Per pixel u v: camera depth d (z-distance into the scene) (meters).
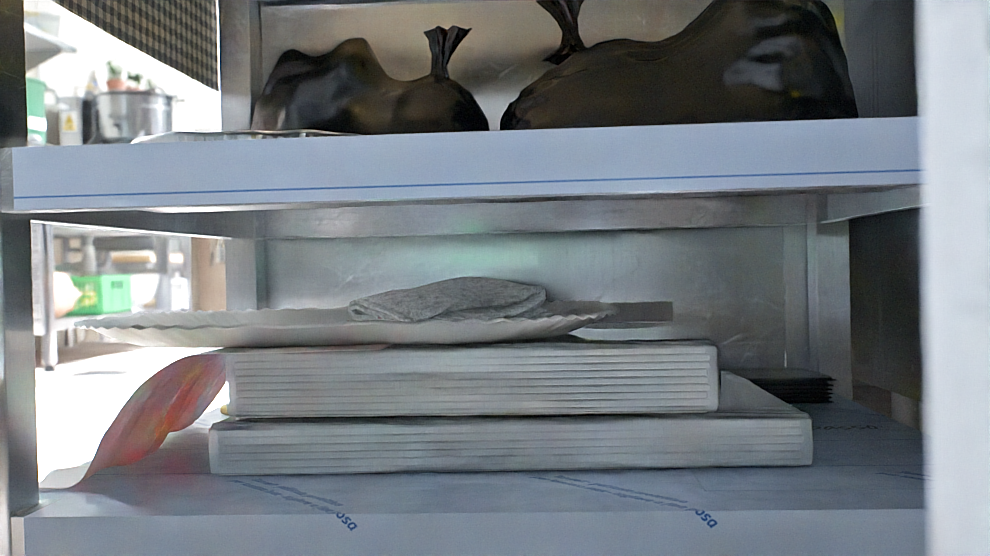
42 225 3.782
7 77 0.855
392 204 1.220
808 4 1.250
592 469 0.979
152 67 6.516
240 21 1.559
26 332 0.876
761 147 0.796
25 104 0.884
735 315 1.576
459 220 1.591
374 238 1.611
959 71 0.257
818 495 0.848
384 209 1.598
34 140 3.748
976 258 0.249
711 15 1.299
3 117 0.848
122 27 1.235
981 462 0.249
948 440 0.270
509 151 0.809
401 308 1.105
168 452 1.134
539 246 1.594
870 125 0.791
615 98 1.288
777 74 1.229
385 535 0.821
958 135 0.259
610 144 0.804
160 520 0.833
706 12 1.312
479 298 1.141
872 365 1.603
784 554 0.800
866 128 0.791
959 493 0.264
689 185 0.801
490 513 0.815
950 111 0.264
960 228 0.259
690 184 0.800
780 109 1.215
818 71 1.233
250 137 1.079
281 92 1.444
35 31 4.492
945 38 0.266
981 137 0.245
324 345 0.998
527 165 0.809
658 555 0.807
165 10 1.377
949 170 0.265
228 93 1.561
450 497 0.874
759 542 0.801
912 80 1.398
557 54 1.424
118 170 0.831
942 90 0.269
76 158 0.833
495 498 0.866
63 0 1.085
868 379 1.625
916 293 1.402
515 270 1.597
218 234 1.534
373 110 1.413
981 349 0.248
